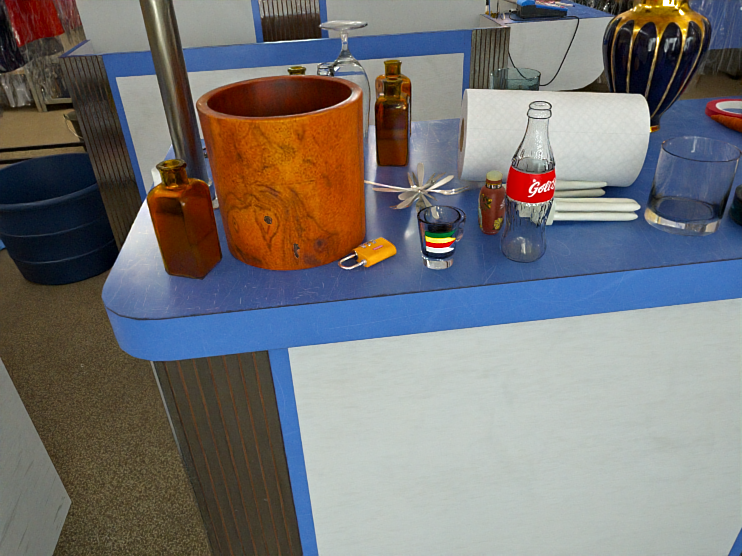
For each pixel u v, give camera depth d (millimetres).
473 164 774
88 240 2359
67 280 2402
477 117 752
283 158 595
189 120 760
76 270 2391
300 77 715
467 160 770
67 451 1657
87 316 2218
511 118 750
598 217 730
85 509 1491
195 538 1409
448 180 852
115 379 1907
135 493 1526
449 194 824
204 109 610
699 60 917
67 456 1641
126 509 1486
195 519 1453
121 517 1467
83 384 1893
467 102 762
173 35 706
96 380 1907
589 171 769
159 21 691
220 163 624
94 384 1891
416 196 815
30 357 2023
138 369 1945
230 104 696
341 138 615
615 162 756
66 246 2315
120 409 1790
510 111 752
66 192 2663
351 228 683
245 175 611
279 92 725
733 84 4485
